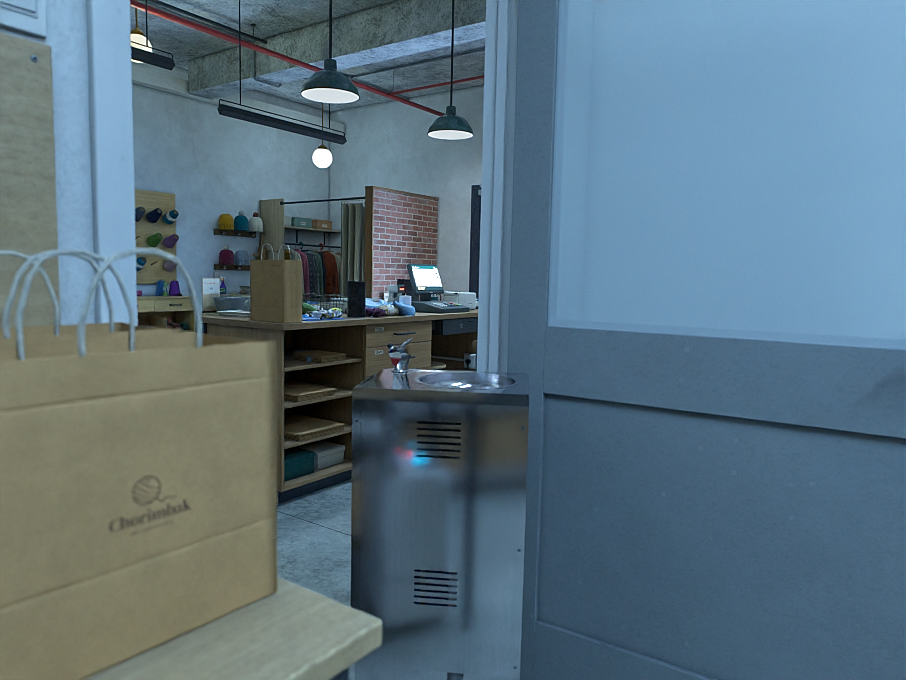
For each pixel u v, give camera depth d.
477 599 1.360
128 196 0.866
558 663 1.703
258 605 0.598
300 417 3.680
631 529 1.586
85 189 0.832
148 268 7.305
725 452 1.456
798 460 1.377
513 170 1.679
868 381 1.288
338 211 9.399
